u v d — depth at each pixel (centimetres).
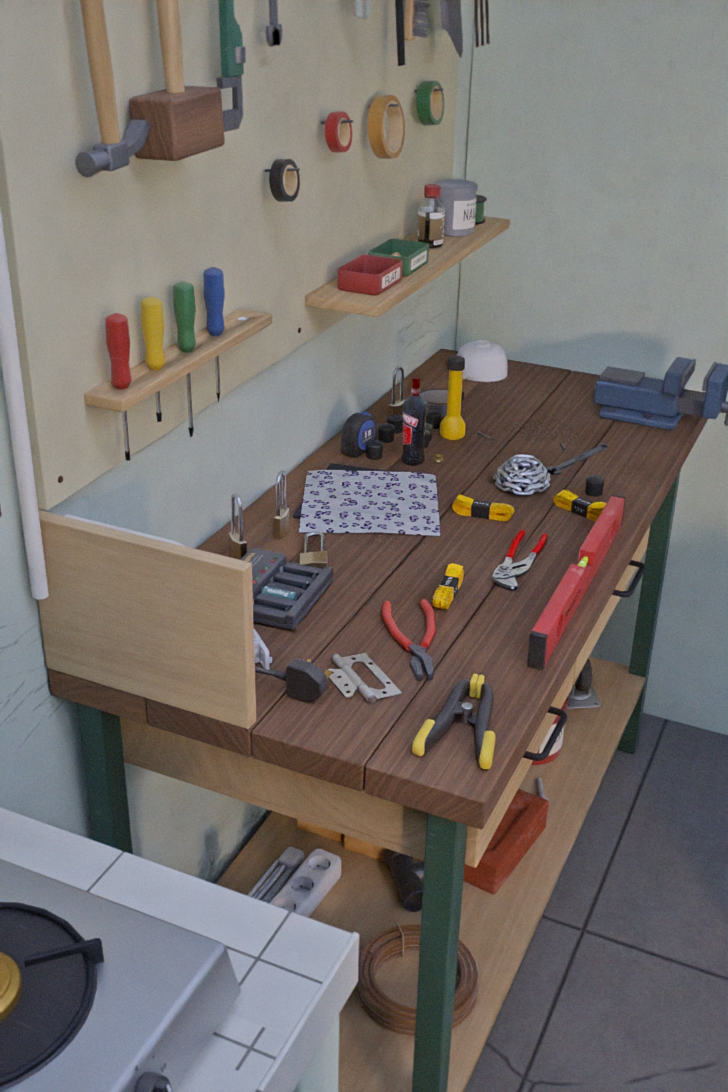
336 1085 131.0
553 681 156.2
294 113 181.2
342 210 203.4
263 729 146.0
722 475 263.3
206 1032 106.8
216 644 141.7
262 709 149.4
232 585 136.7
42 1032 100.7
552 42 239.3
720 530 269.0
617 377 232.5
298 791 156.8
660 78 234.0
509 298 266.0
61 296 140.3
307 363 208.1
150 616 144.2
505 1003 220.0
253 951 118.3
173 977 106.2
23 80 126.9
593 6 233.4
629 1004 220.4
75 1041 100.2
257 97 170.6
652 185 243.2
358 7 184.6
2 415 138.2
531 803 225.6
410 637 164.4
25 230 132.2
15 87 126.1
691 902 242.8
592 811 266.0
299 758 144.2
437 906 149.6
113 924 111.4
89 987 104.0
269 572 172.3
